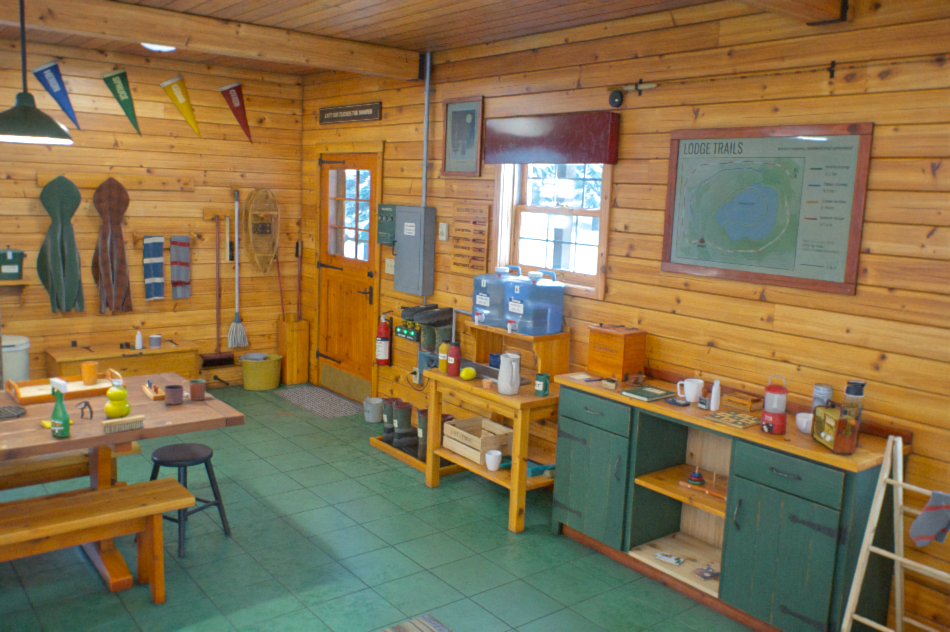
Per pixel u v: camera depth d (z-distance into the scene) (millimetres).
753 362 3808
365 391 6633
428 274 5758
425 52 5622
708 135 3904
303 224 7336
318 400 6796
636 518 3949
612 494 3962
